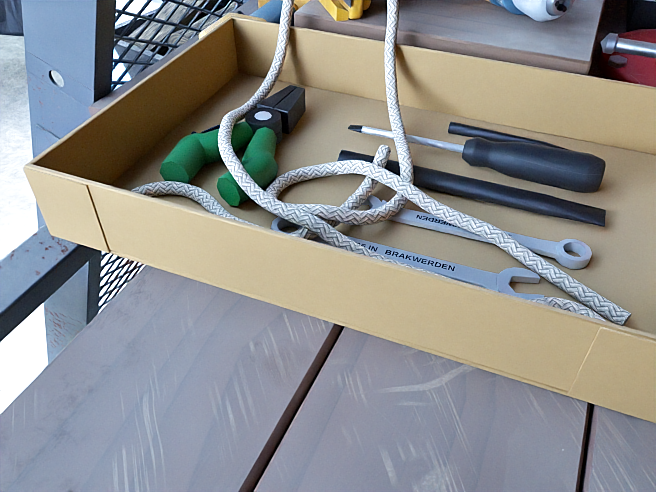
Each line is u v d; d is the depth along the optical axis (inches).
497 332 12.17
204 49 20.65
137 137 18.43
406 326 13.12
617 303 14.39
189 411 12.29
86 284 35.43
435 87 20.59
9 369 55.73
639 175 18.37
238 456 11.56
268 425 12.06
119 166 17.98
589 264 15.40
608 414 12.31
